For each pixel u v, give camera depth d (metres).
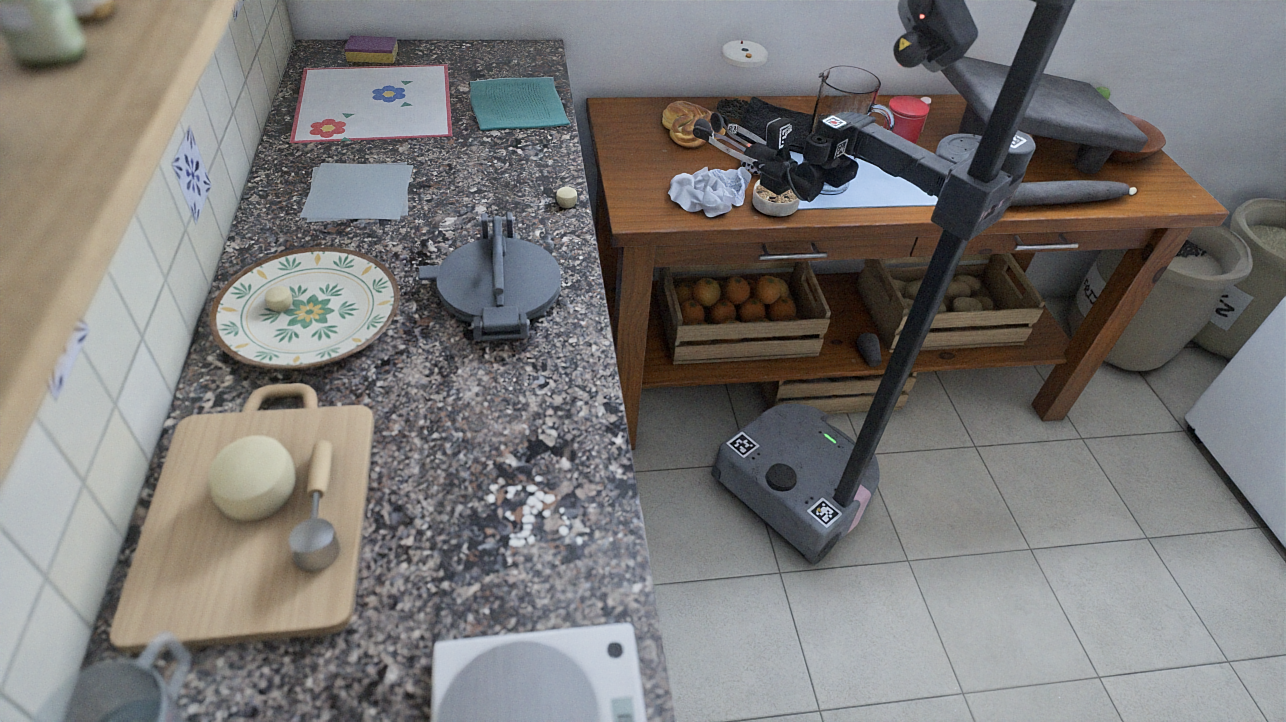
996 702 1.779
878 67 2.065
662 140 1.882
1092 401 2.441
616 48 1.934
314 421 1.046
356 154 1.512
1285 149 2.447
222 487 0.903
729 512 2.081
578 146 1.580
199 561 0.899
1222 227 2.403
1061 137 1.776
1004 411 2.389
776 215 1.691
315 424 1.042
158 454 1.016
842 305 2.340
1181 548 2.092
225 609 0.862
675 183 1.713
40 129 0.511
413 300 1.243
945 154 1.409
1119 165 1.934
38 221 0.448
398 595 0.905
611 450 1.066
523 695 0.809
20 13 0.530
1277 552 2.102
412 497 0.996
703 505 2.091
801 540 1.943
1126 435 2.353
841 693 1.771
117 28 0.612
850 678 1.796
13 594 0.727
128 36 0.604
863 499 1.942
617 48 1.935
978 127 1.851
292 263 1.259
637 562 0.953
